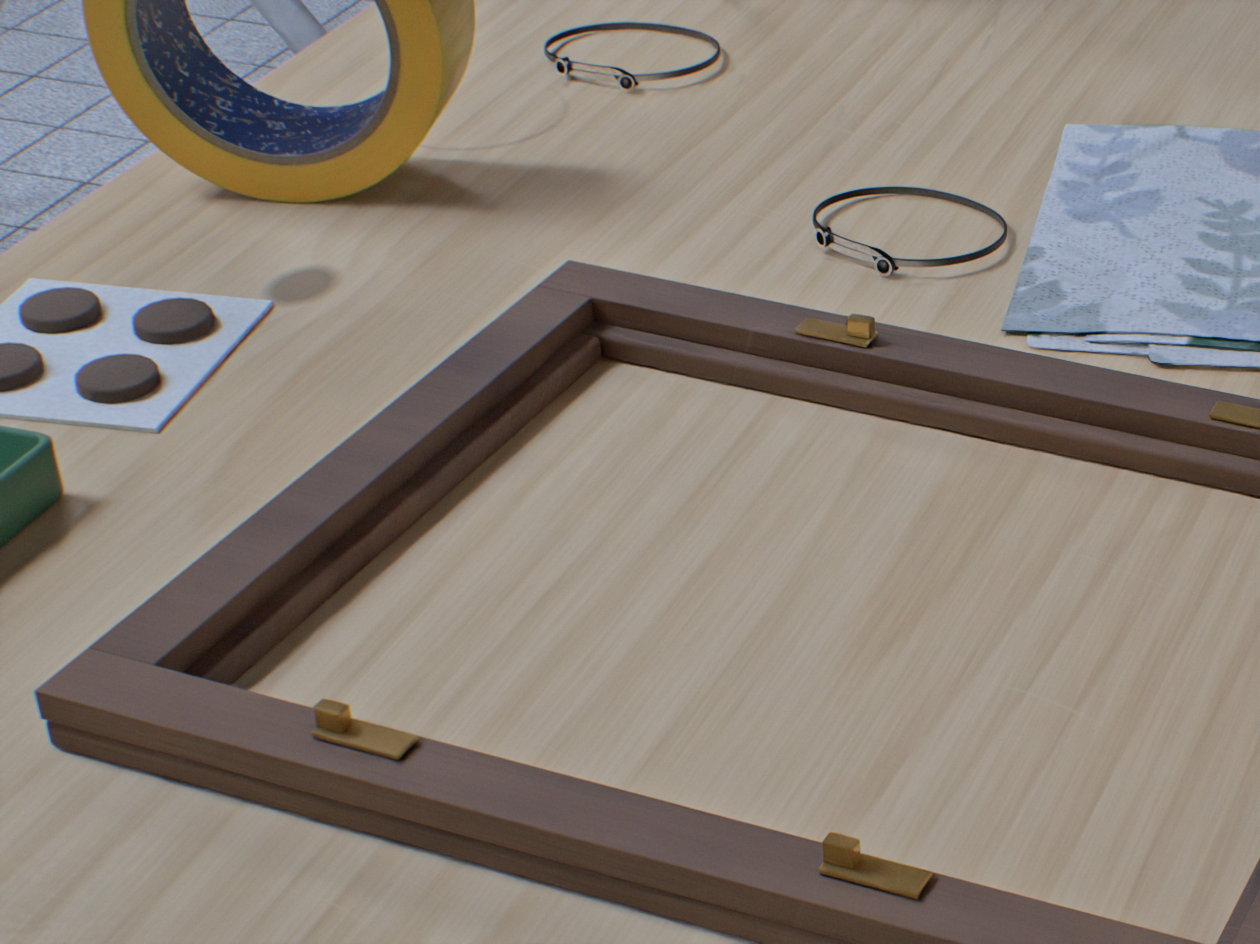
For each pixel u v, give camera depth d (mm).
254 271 768
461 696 594
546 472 677
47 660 602
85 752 570
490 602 626
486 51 912
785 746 581
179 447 683
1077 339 742
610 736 583
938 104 883
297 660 604
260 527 622
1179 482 680
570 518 658
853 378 706
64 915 528
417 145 794
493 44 917
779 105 879
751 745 581
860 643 615
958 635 619
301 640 611
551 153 842
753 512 663
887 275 773
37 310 732
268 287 759
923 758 579
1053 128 868
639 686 599
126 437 686
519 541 649
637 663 606
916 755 580
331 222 796
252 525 623
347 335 736
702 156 843
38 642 608
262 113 817
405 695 594
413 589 630
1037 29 941
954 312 757
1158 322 744
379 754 548
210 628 591
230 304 747
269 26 2865
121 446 683
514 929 528
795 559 645
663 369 723
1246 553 652
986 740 585
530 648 610
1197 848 555
